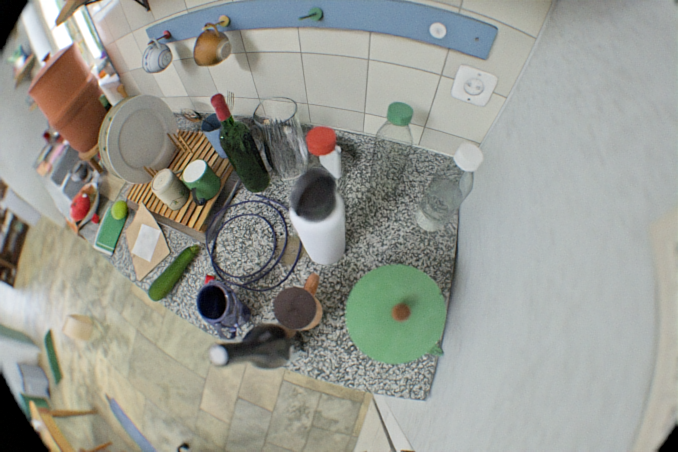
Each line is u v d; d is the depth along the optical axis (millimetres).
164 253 523
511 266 308
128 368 963
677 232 51
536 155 292
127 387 882
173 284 472
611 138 136
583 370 110
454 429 258
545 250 236
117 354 990
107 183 630
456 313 457
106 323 1084
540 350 182
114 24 319
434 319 348
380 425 657
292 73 494
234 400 1014
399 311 326
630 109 103
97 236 523
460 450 209
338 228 393
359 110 554
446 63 382
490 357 274
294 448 896
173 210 551
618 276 111
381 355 325
